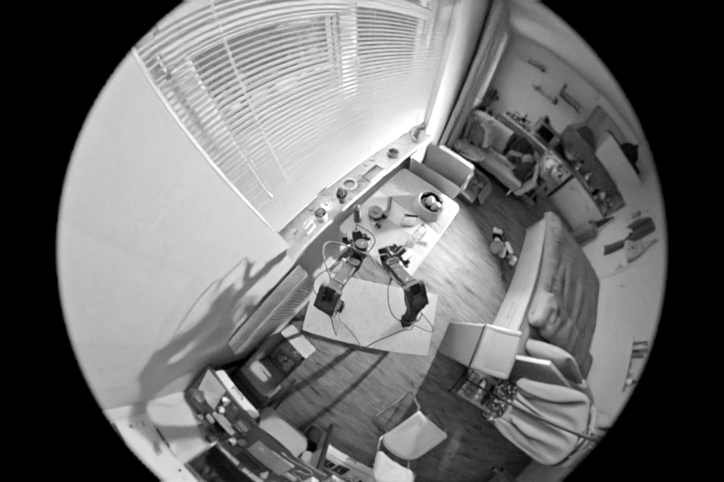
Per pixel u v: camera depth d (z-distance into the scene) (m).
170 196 0.273
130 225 0.187
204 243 0.464
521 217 2.059
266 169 0.580
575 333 0.776
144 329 0.301
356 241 0.803
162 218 0.278
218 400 0.682
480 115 1.764
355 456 1.042
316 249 1.290
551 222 1.341
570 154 1.410
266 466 0.498
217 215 0.456
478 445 0.967
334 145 0.773
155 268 0.309
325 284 0.609
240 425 0.603
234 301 0.809
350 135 0.802
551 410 0.344
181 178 0.277
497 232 1.904
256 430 0.633
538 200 2.221
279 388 1.290
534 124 1.789
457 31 0.440
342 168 0.964
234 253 0.628
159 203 0.250
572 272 1.079
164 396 0.452
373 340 0.916
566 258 1.157
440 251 1.861
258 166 0.535
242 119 0.361
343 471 0.791
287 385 1.358
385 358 1.485
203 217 0.410
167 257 0.343
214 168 0.350
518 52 0.903
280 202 0.759
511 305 1.388
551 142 1.552
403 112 0.980
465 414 1.190
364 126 0.832
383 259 0.909
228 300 0.756
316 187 0.912
